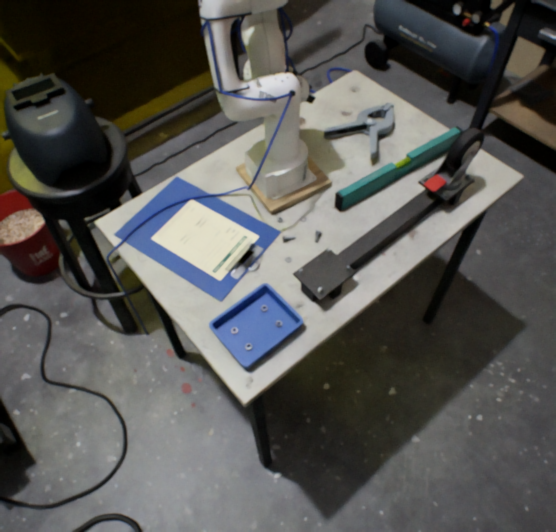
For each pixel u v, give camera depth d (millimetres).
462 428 1678
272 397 1764
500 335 1861
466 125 2503
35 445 1703
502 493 1563
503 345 1839
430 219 1190
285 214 1216
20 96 1278
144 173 2402
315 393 1766
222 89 997
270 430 1700
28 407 1778
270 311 1063
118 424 1732
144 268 1143
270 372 991
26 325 1963
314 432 1690
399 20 2522
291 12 3138
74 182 1360
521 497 1554
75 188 1347
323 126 1386
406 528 1519
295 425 1706
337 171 1289
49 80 1311
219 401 1763
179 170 2404
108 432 1718
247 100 1017
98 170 1382
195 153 2465
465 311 1923
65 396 1795
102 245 2169
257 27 1038
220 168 1311
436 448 1646
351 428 1693
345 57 2856
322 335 1032
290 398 1759
